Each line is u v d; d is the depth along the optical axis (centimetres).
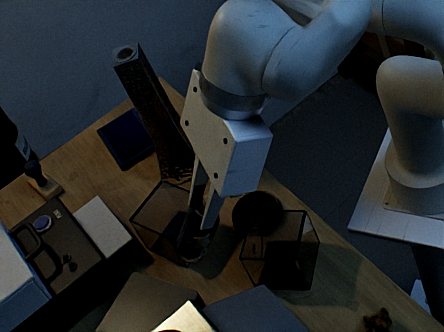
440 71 112.7
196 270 117.4
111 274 115.2
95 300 115.2
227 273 115.8
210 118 86.3
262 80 79.1
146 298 111.5
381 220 130.3
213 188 89.2
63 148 142.6
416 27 96.3
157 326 100.0
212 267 117.2
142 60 118.2
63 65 200.8
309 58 78.5
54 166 139.8
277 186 125.6
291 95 78.9
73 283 111.5
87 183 135.1
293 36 79.0
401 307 106.0
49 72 199.0
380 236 128.6
